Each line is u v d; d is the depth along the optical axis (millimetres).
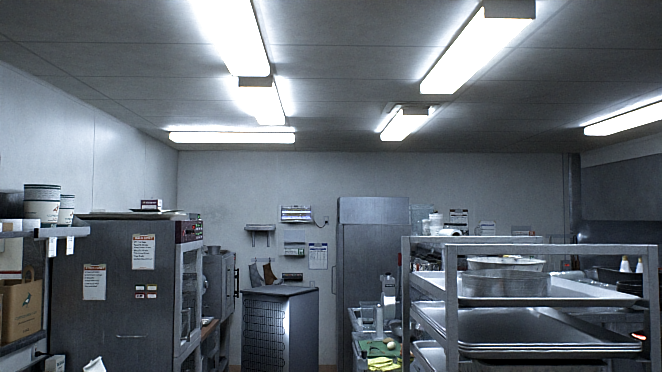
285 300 4630
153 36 2456
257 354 4730
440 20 2247
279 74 3092
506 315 1778
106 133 4246
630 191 5540
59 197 2985
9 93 2894
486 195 6534
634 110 4056
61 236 2877
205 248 6406
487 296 1349
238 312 6370
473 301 1281
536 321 1675
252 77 3097
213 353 4746
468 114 4243
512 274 1538
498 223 6517
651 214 5194
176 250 3337
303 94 3584
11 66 2904
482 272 1549
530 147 6152
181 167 6457
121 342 3292
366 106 3957
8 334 2869
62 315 3293
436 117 4372
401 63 2866
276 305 4653
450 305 1268
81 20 2261
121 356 3287
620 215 5719
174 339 3304
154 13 2181
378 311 4218
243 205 6449
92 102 3853
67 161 3577
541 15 2188
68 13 2184
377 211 5766
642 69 2964
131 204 4835
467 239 1926
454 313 1267
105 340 3290
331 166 6506
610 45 2560
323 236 6451
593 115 4266
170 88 3432
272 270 6411
